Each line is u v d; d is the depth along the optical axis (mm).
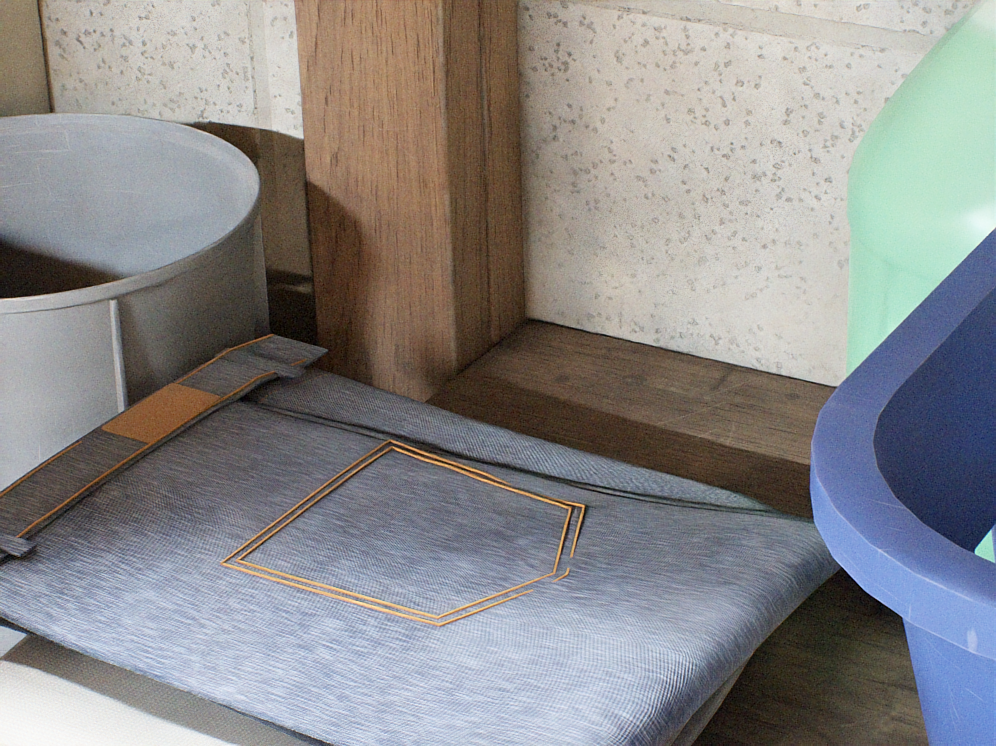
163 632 1030
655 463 1262
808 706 1073
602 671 979
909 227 1052
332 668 1000
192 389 1200
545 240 1394
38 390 1223
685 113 1315
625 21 1311
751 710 1071
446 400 1328
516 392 1334
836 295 1314
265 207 1492
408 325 1358
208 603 1045
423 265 1336
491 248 1361
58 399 1227
